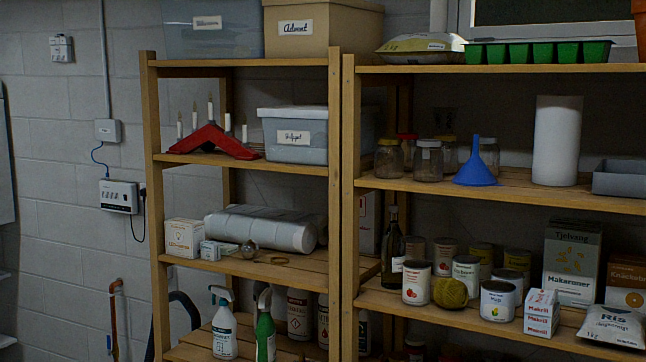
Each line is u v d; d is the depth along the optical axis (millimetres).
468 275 1654
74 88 2723
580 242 1585
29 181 2982
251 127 2286
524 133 1805
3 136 2944
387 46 1579
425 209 1995
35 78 2840
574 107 1477
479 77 1843
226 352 2007
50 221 2952
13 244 3124
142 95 1928
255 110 2264
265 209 2182
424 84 1931
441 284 1591
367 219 2001
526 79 1778
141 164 2596
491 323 1515
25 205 3026
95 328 2913
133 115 2574
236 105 2304
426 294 1624
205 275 2517
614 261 1591
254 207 2214
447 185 1523
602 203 1322
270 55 1702
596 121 1706
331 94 1599
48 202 2937
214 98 2350
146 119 1936
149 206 1991
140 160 2595
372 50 1850
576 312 1596
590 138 1720
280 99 2203
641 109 1648
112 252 2772
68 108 2763
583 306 1606
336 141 1614
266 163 1756
